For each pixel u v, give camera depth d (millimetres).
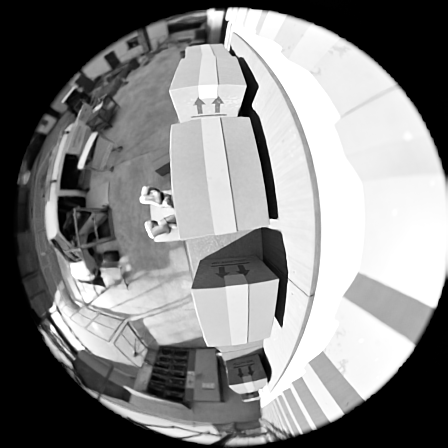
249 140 261
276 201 293
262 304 267
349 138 65
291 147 185
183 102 220
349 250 121
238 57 187
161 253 2263
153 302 2338
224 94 214
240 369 425
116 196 1988
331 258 157
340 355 78
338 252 142
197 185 259
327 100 79
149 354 2211
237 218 277
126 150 1888
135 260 2196
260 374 366
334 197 140
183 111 259
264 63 122
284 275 293
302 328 203
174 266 2324
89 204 1845
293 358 228
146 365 1692
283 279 297
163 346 2504
